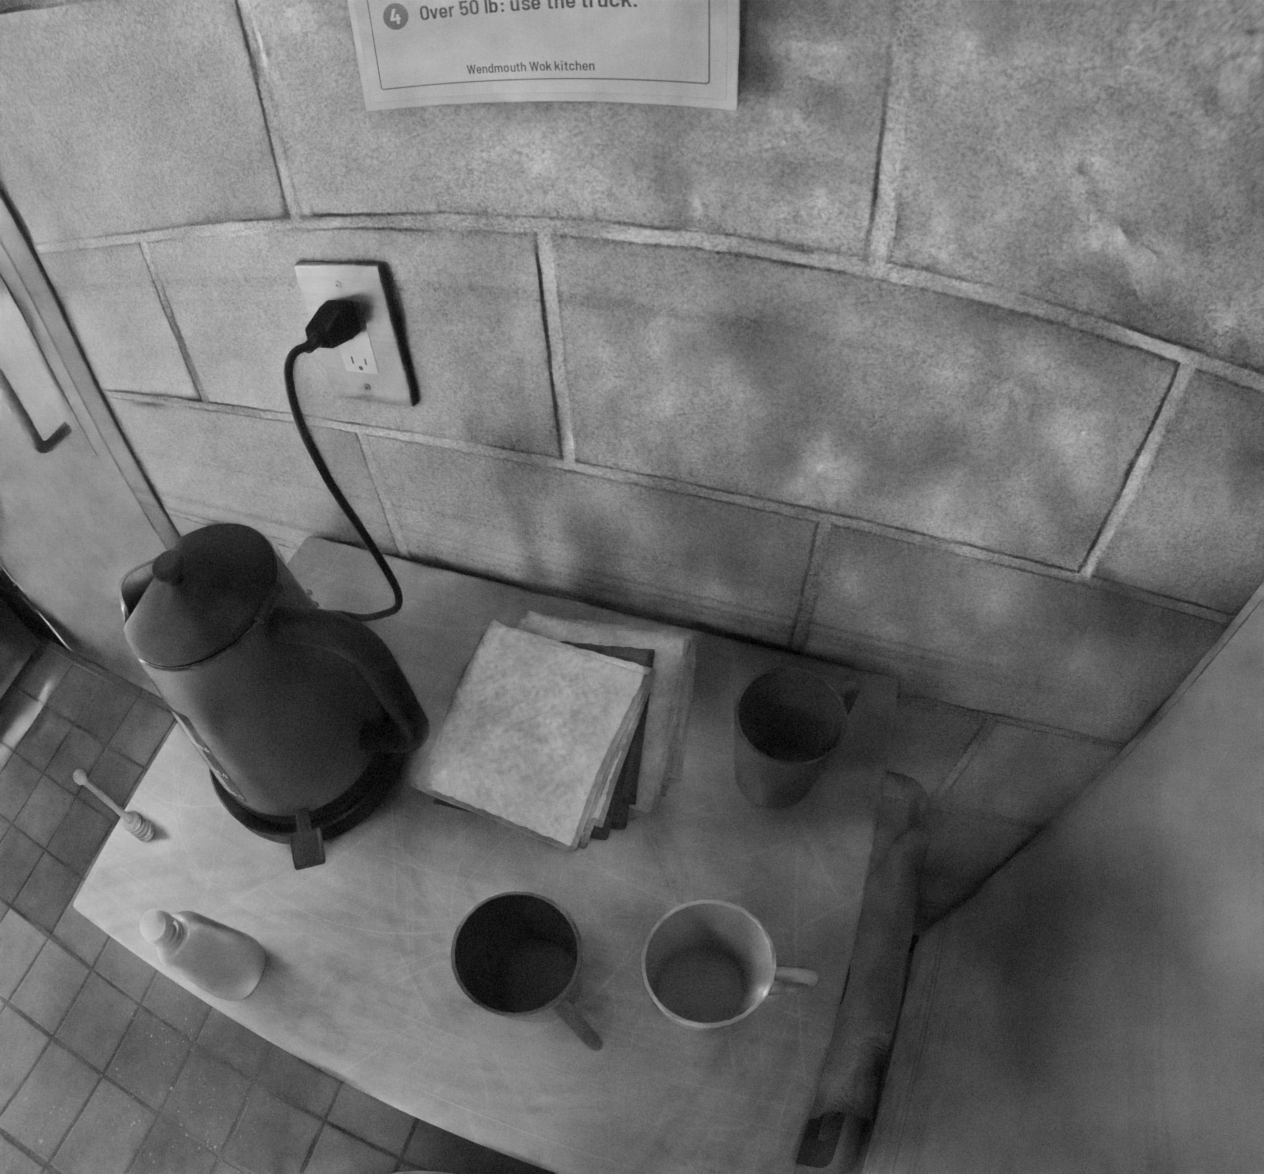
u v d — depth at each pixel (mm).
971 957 843
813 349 443
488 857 542
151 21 367
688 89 327
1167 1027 381
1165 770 507
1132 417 389
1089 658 553
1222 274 299
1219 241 288
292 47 367
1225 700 437
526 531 670
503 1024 459
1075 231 323
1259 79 235
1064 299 355
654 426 532
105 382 712
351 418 629
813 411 478
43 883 1303
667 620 702
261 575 441
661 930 429
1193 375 349
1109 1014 459
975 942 849
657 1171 389
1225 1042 326
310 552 755
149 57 388
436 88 360
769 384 474
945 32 272
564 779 556
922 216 354
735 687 634
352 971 482
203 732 452
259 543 459
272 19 353
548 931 479
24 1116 1005
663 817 560
